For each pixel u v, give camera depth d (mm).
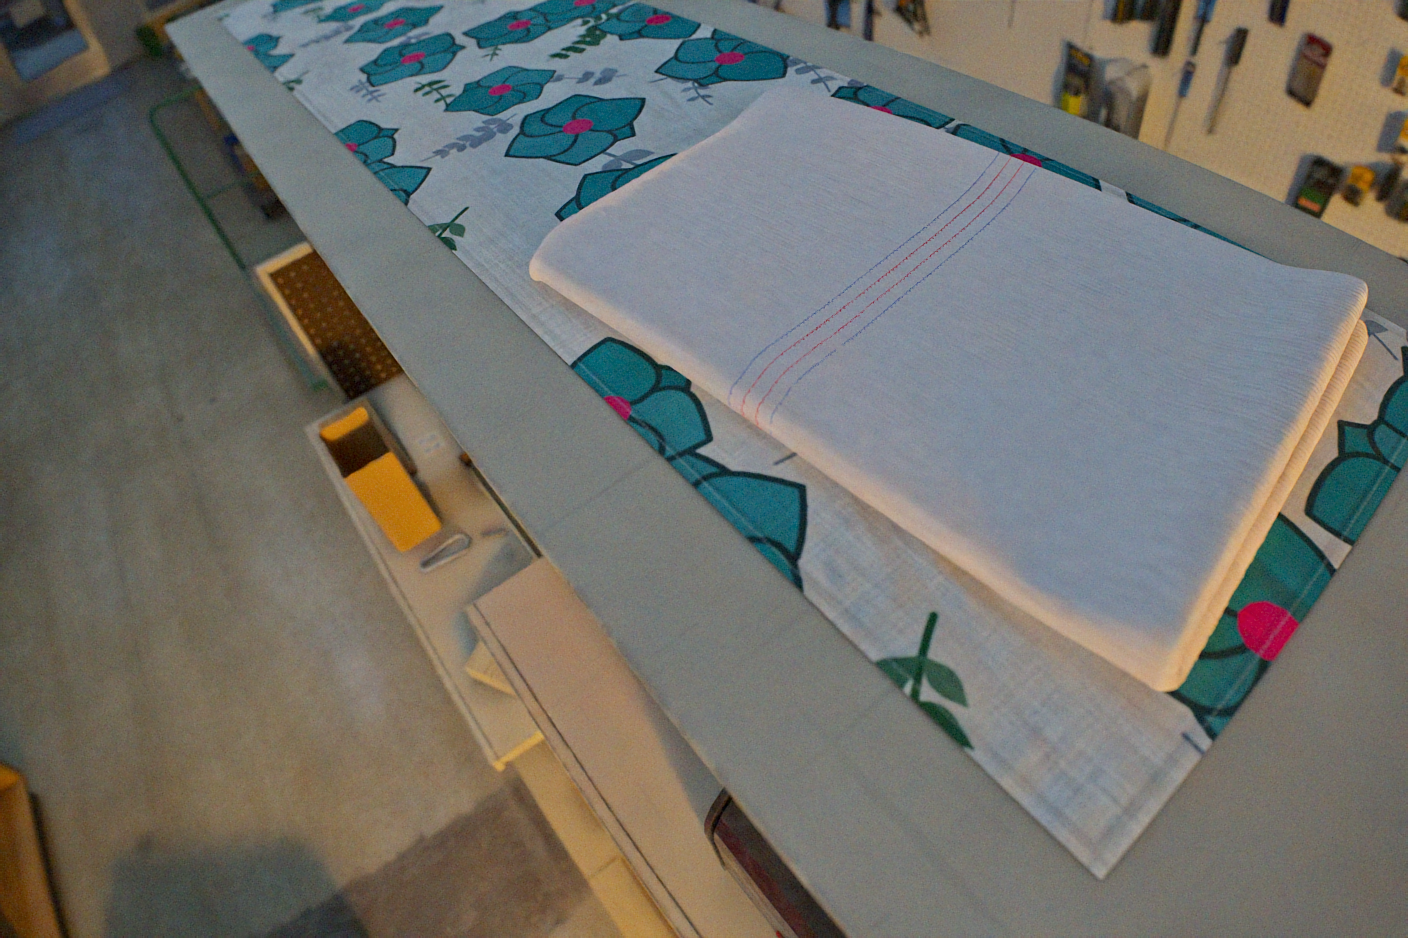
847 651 278
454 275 465
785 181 461
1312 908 200
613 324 399
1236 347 327
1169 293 359
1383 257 388
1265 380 305
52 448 2937
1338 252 394
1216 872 213
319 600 2302
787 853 236
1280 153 2110
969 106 536
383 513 1221
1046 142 494
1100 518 280
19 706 2137
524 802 1843
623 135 557
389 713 2034
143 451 2849
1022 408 321
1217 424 296
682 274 410
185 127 5077
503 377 398
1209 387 313
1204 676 253
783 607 293
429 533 1313
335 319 1461
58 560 2524
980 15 2702
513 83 646
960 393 331
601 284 411
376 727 2010
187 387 3078
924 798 242
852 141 482
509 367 403
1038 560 273
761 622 290
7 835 1745
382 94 671
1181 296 357
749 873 472
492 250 476
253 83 754
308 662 2162
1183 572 251
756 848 461
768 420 337
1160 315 349
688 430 357
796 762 254
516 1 800
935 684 265
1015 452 306
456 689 1125
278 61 784
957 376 337
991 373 336
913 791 244
